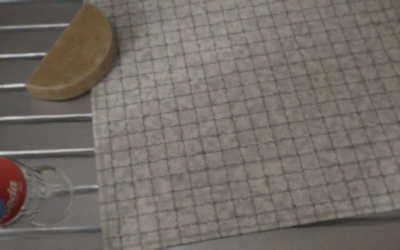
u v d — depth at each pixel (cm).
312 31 77.0
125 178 66.8
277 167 66.9
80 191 67.6
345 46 75.6
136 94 72.8
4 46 78.0
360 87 72.2
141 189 66.0
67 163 68.5
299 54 75.1
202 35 77.3
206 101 71.9
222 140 68.9
